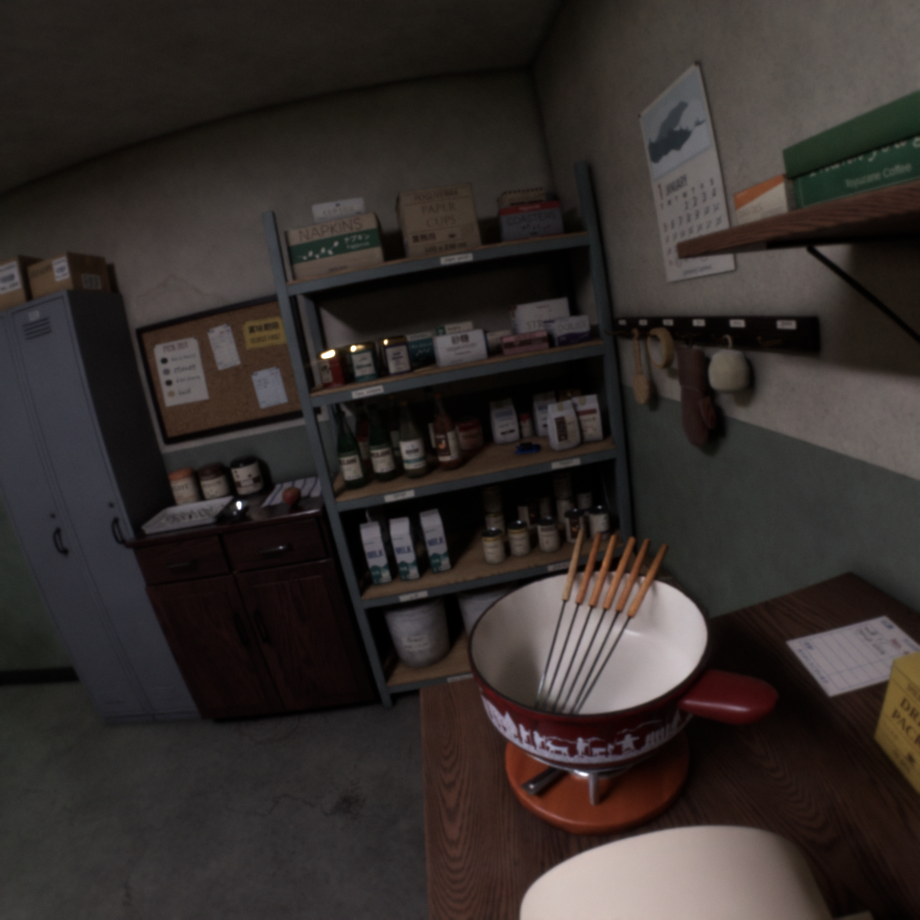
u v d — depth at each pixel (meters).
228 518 1.719
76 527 1.679
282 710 1.827
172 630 1.715
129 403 1.834
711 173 0.921
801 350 0.770
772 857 0.228
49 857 1.192
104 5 0.922
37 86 1.130
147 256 1.848
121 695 1.850
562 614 0.553
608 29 1.144
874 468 0.670
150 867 1.197
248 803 1.457
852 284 0.489
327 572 1.713
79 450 1.621
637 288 1.415
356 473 1.730
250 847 1.283
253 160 1.809
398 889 1.123
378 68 1.647
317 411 2.028
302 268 1.553
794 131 0.672
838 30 0.517
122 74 1.244
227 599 1.701
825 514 0.800
